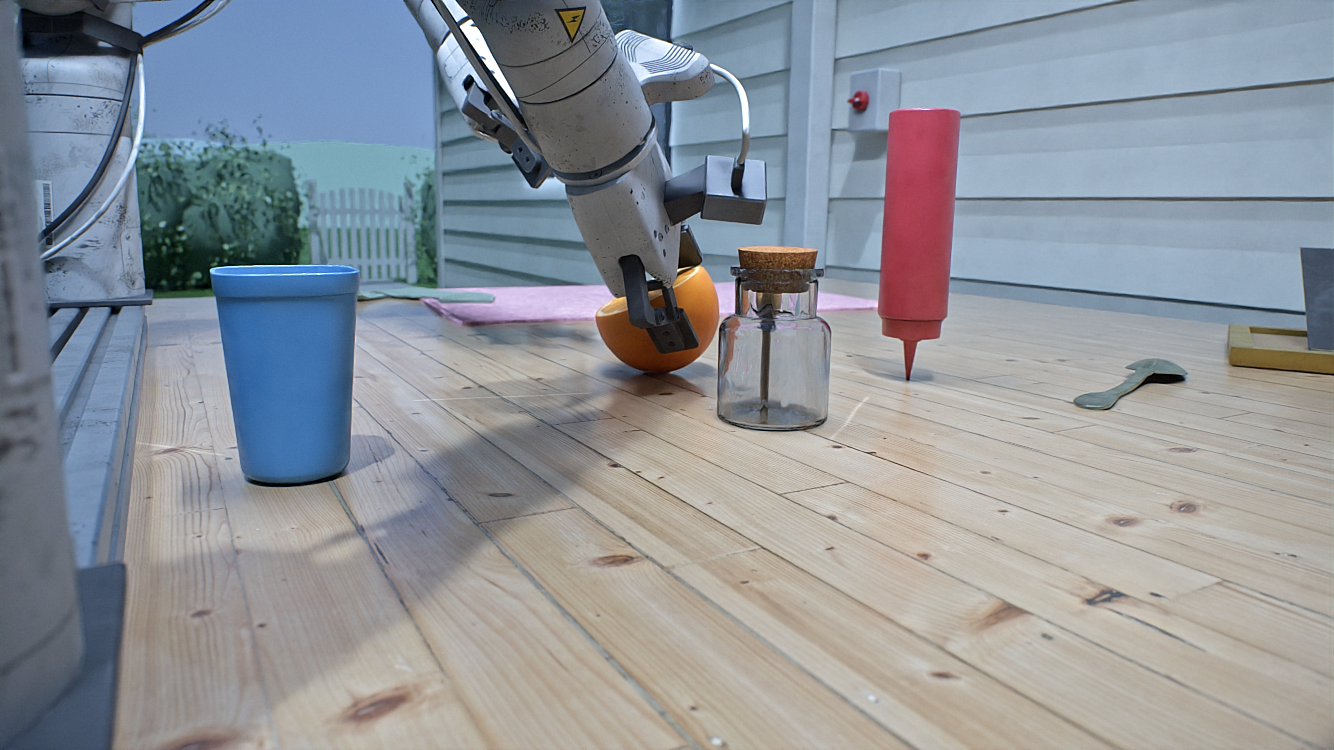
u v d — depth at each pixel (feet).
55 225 2.472
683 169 8.477
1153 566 1.117
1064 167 4.912
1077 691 0.820
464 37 1.702
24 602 0.470
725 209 1.963
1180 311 4.412
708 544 1.172
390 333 3.054
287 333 1.320
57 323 2.196
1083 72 4.767
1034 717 0.777
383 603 0.982
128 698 0.782
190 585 1.018
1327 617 0.978
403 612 0.961
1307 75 3.821
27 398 0.474
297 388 1.344
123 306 2.573
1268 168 3.997
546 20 1.592
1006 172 5.250
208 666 0.840
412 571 1.069
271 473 1.365
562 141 1.778
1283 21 3.905
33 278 0.485
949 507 1.334
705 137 8.064
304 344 1.335
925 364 2.595
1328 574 1.097
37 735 0.466
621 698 0.799
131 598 0.981
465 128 14.221
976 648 0.900
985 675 0.847
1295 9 3.859
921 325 2.247
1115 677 0.846
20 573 0.466
